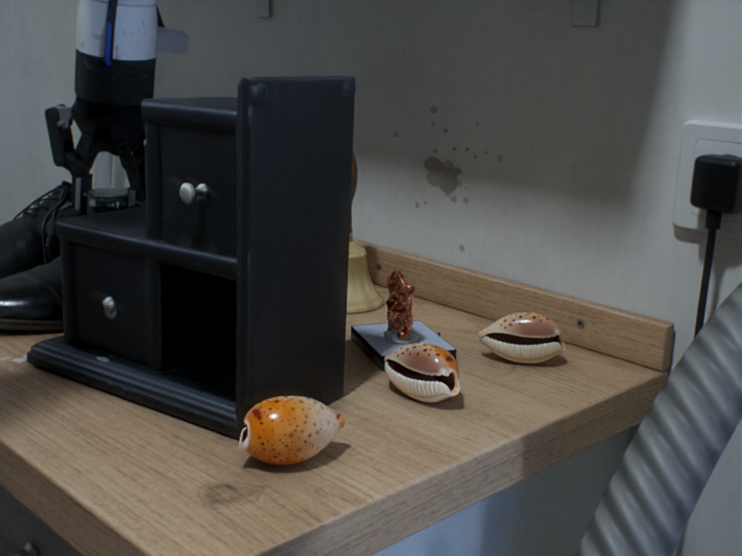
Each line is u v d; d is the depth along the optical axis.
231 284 0.706
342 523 0.534
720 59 0.709
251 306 0.593
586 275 0.827
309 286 0.639
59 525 0.566
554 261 0.849
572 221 0.829
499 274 0.898
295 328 0.634
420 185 0.954
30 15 1.363
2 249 0.940
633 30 0.757
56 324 0.815
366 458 0.601
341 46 1.004
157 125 0.636
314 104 0.609
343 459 0.598
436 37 0.907
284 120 0.587
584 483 0.780
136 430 0.631
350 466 0.589
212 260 0.625
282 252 0.609
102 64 0.878
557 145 0.827
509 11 0.841
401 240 0.986
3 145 1.376
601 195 0.803
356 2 0.977
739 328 0.383
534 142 0.844
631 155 0.776
